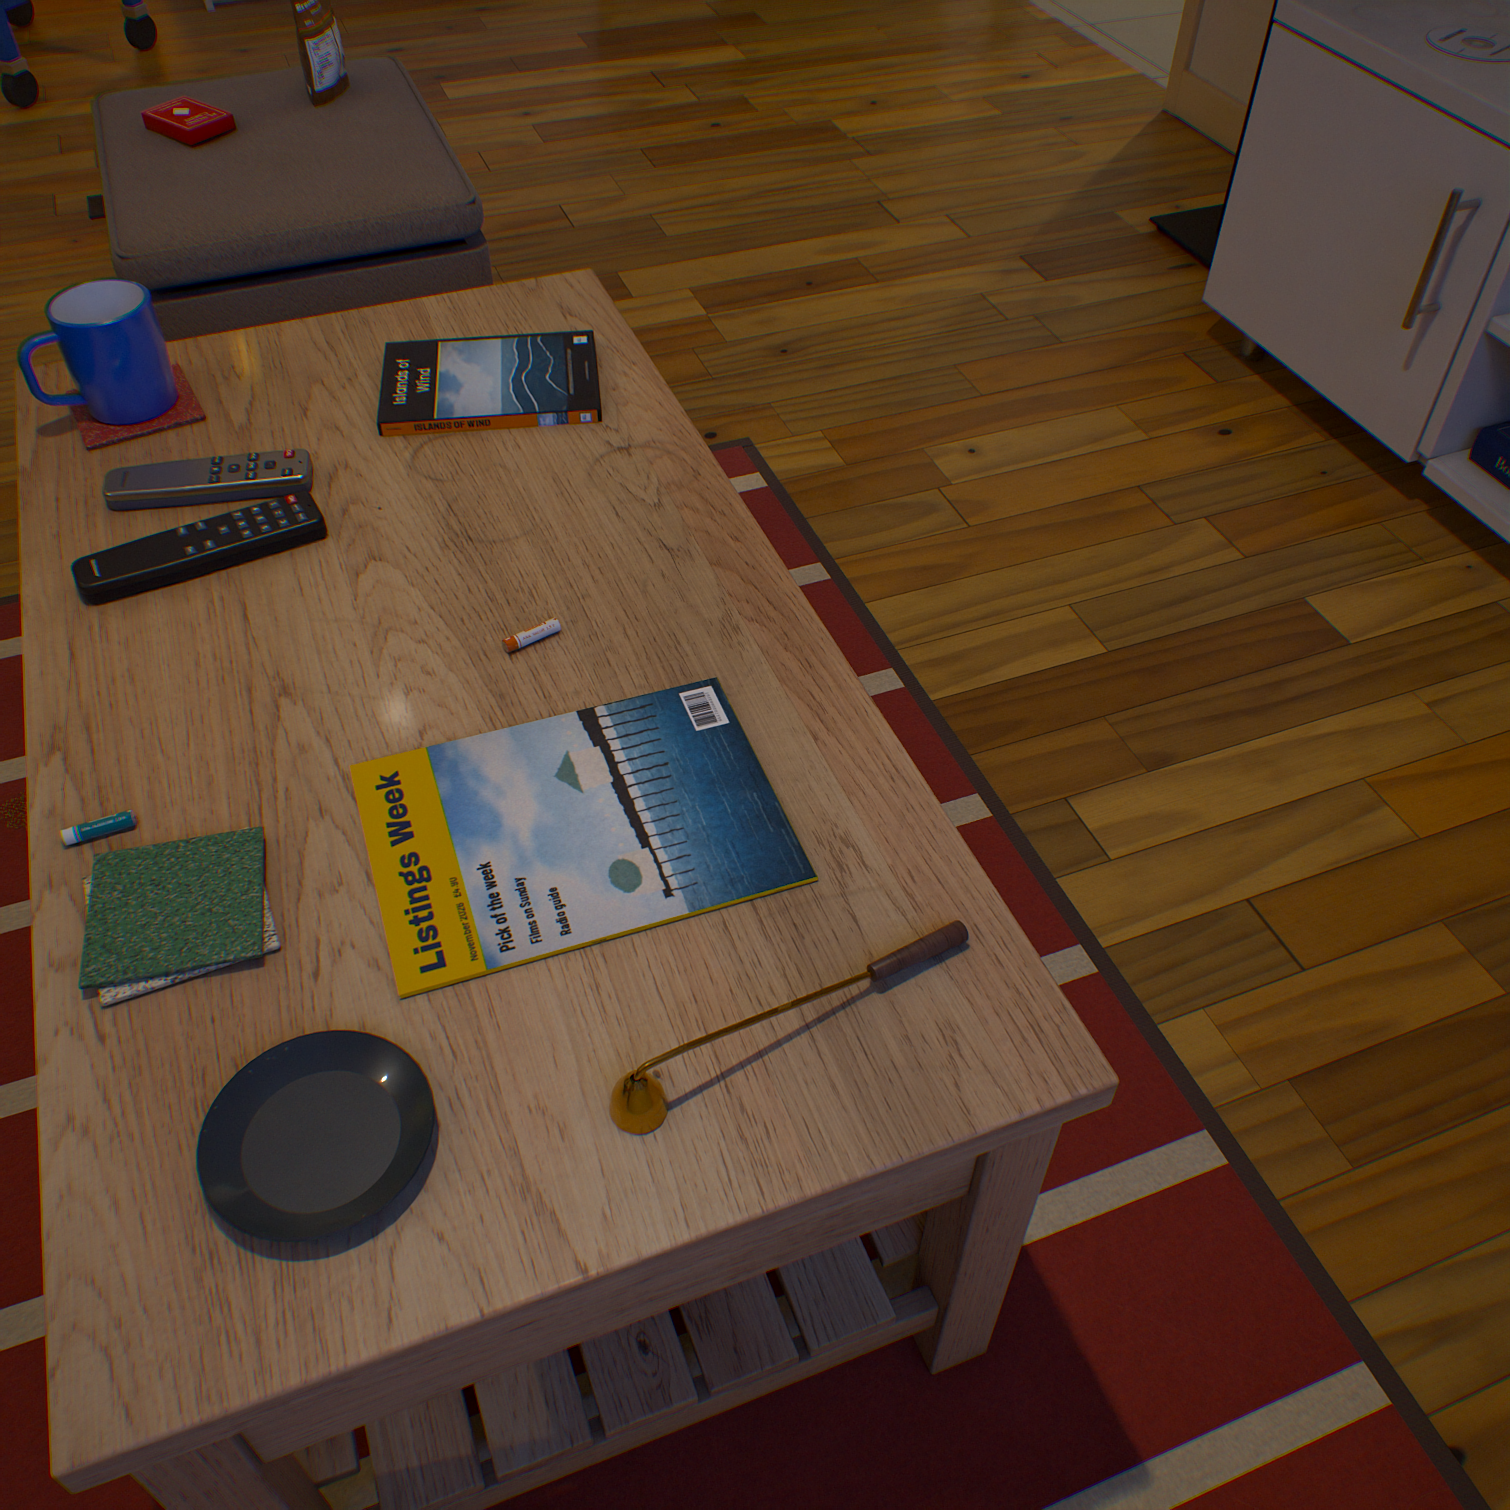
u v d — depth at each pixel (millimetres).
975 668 1597
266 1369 636
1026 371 2058
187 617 1008
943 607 1673
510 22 3092
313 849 854
